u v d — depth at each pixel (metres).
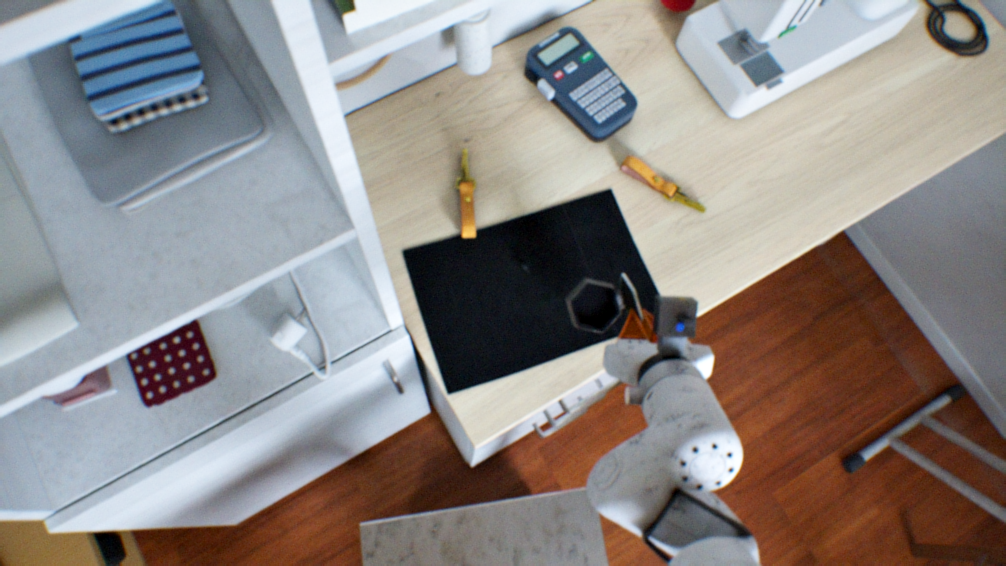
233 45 0.684
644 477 0.663
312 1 0.634
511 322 1.049
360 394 1.119
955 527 1.751
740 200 1.140
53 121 0.647
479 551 0.941
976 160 1.522
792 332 1.881
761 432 1.792
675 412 0.681
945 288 1.775
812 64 1.140
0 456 0.819
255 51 0.659
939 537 1.741
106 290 0.601
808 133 1.187
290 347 0.928
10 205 0.615
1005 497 1.782
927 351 1.890
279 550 1.633
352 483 1.690
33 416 0.899
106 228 0.618
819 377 1.848
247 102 0.644
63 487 0.875
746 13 1.020
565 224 1.104
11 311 0.582
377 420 1.399
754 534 1.714
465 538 0.945
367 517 1.668
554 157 1.142
